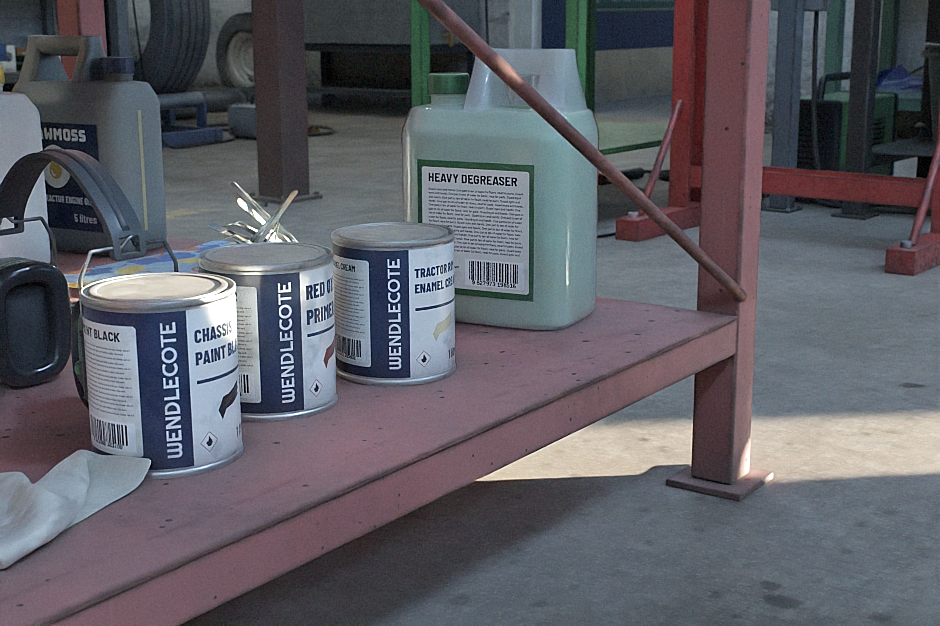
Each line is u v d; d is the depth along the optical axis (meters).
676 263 2.754
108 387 0.934
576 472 1.534
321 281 1.072
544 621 1.165
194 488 0.923
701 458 1.481
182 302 0.919
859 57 3.237
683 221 3.147
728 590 1.225
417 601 1.206
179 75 5.066
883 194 2.859
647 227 3.022
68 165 1.055
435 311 1.168
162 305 0.914
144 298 0.929
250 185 3.966
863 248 2.911
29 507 0.836
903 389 1.855
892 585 1.234
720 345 1.396
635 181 4.013
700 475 1.486
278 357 1.059
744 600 1.204
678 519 1.393
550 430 1.138
